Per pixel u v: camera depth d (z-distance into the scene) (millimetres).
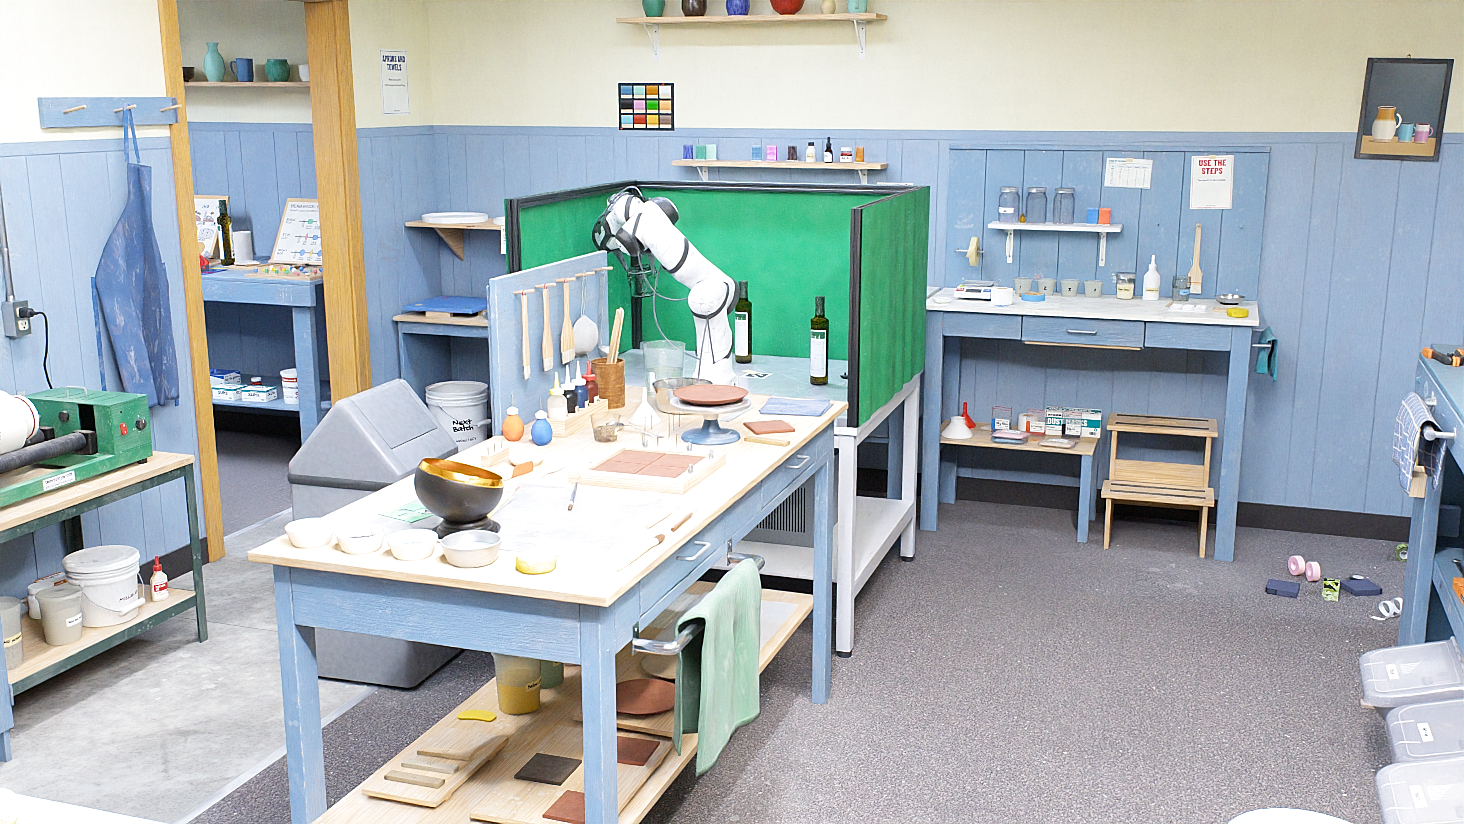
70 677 4153
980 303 5321
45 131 4317
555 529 2727
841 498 4172
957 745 3713
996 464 5846
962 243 5681
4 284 4214
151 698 4008
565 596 2395
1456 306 5154
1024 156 5532
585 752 2484
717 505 2886
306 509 4005
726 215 5151
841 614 4252
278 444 6847
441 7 6245
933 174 5679
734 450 3324
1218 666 4222
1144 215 5427
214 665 4233
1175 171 5356
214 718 3879
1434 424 3314
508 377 3472
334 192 5791
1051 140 5500
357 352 5927
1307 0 5104
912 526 5109
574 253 4808
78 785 3514
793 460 3475
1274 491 5501
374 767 3597
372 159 5949
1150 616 4618
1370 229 5194
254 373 7004
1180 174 5352
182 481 4995
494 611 2485
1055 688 4065
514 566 2520
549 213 4614
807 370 4937
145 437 4200
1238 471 5073
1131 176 5411
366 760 3635
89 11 4448
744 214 5125
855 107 5727
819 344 4648
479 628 2504
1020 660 4262
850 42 5678
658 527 2742
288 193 6715
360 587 2571
